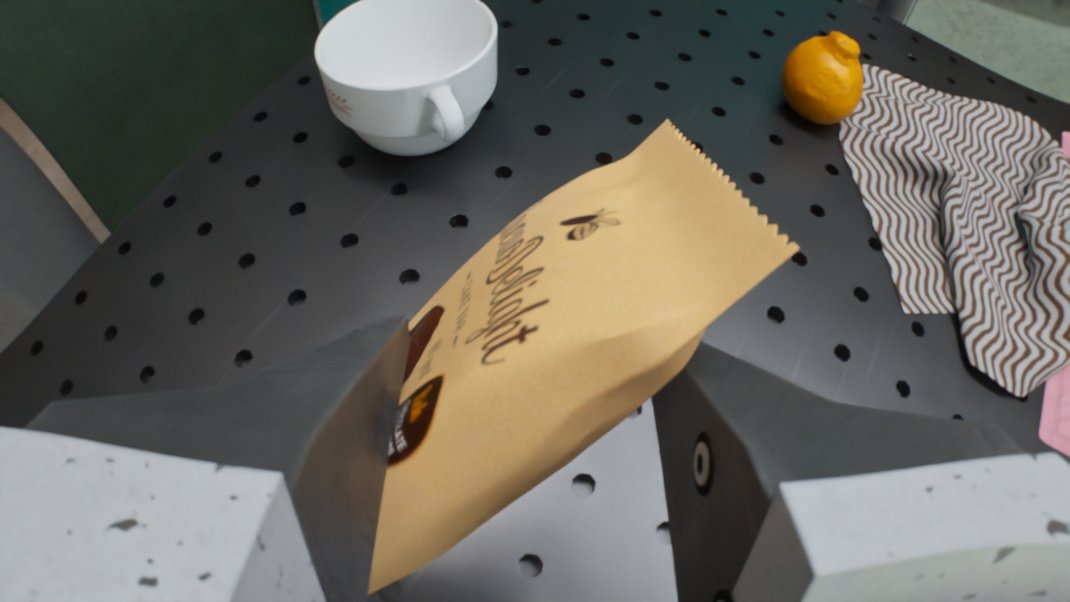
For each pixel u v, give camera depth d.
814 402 0.070
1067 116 0.487
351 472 0.072
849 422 0.063
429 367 0.105
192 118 1.296
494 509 0.096
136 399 0.062
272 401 0.066
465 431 0.088
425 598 0.267
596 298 0.083
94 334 0.337
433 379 0.099
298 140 0.435
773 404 0.070
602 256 0.092
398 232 0.381
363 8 0.390
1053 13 0.538
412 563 0.103
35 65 0.861
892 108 0.452
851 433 0.060
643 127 0.435
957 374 0.330
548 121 0.435
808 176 0.415
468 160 0.414
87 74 0.963
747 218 0.080
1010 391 0.314
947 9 0.598
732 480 0.061
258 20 1.324
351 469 0.072
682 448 0.082
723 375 0.081
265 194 0.398
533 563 0.289
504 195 0.398
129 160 1.172
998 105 0.451
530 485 0.093
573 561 0.279
